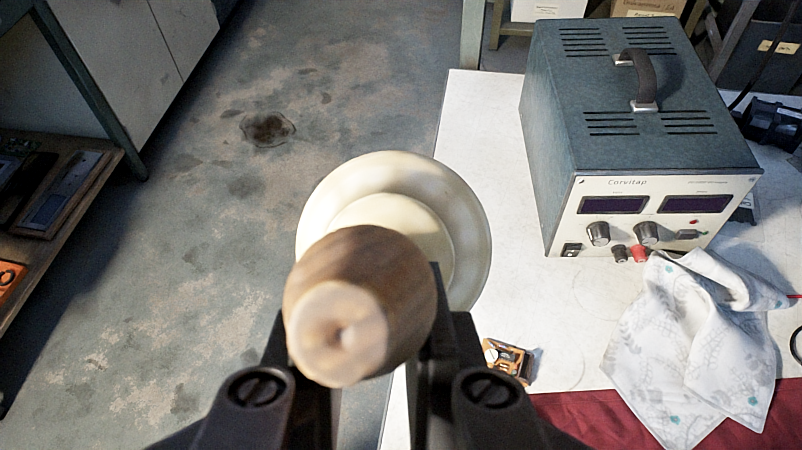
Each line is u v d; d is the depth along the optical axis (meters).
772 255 0.535
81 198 1.533
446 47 2.190
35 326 1.473
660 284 0.494
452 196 0.205
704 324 0.457
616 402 0.451
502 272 0.536
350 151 1.842
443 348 0.090
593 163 0.440
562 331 0.494
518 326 0.499
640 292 0.508
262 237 1.630
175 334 1.440
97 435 1.283
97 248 1.630
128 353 1.412
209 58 2.214
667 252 0.507
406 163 0.210
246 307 1.482
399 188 0.186
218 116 1.985
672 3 1.932
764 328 0.486
